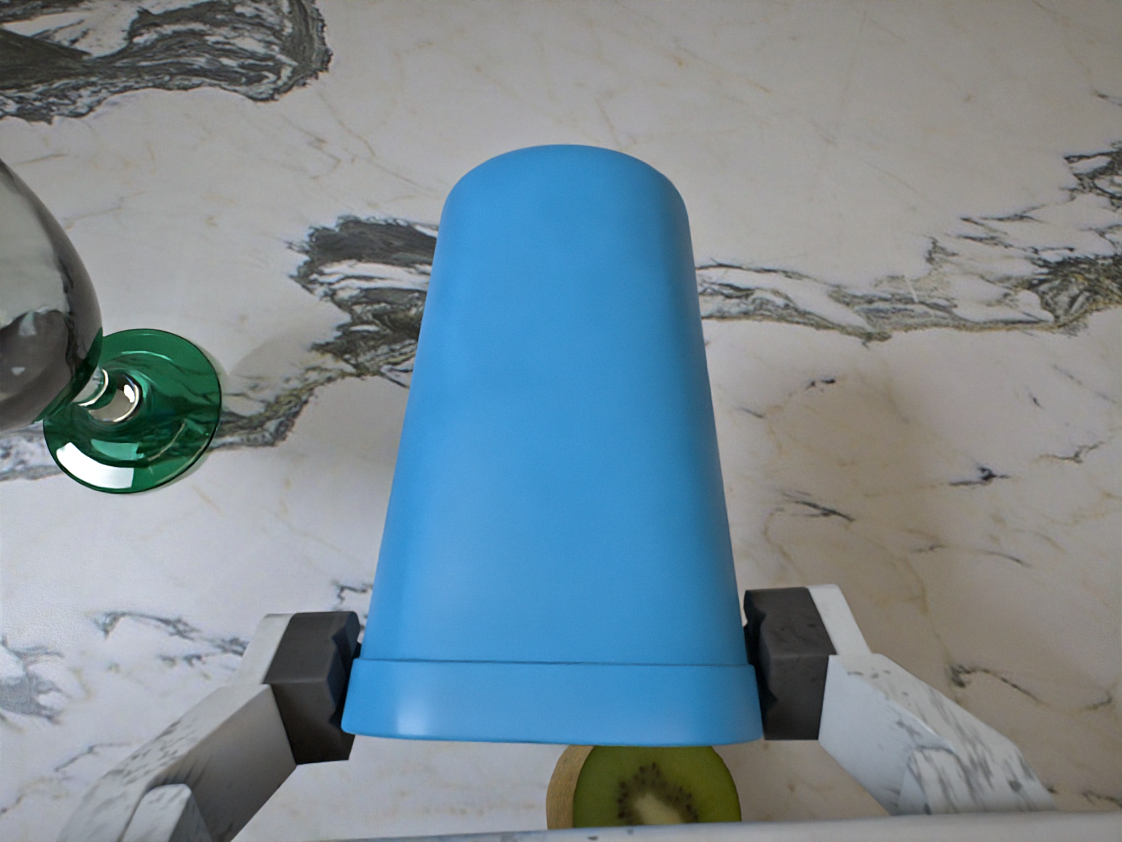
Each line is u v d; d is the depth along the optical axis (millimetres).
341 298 276
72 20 303
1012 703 247
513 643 106
